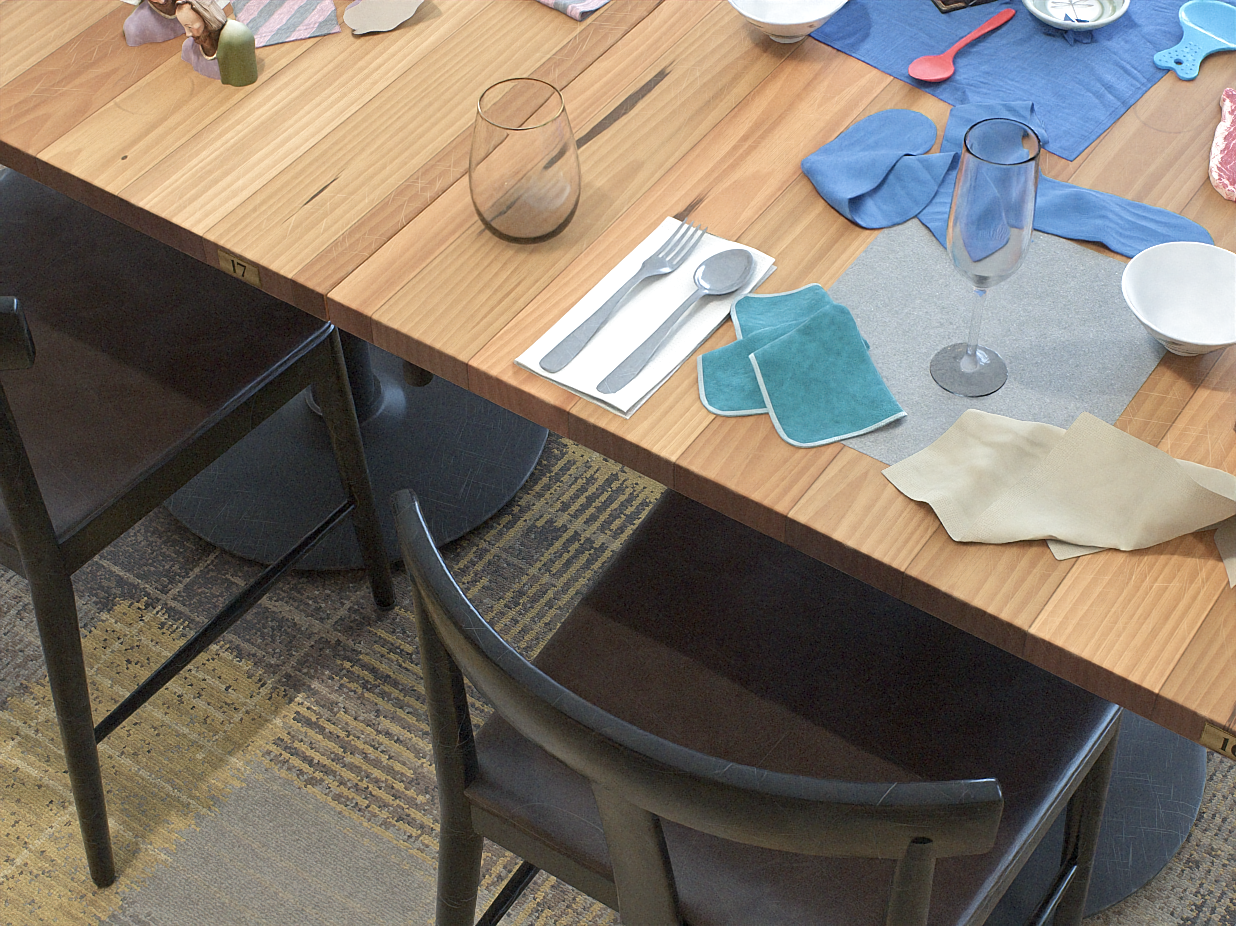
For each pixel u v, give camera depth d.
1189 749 2.222
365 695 2.315
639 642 1.767
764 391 1.563
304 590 2.420
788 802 1.327
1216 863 2.152
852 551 1.474
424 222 1.719
